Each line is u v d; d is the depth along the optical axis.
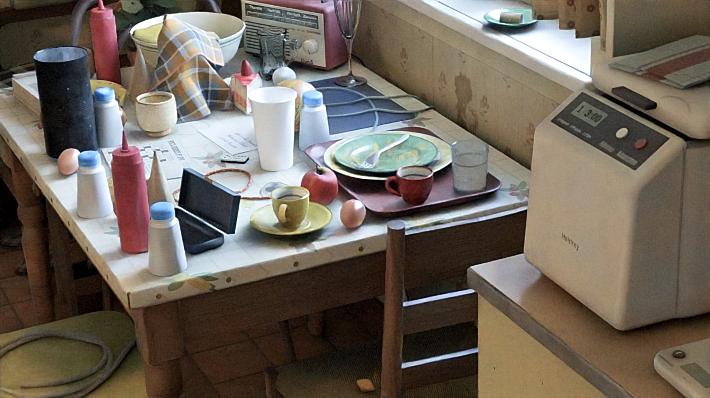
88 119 2.797
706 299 1.892
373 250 2.454
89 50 3.213
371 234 2.453
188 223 2.513
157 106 2.873
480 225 2.174
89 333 2.792
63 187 2.692
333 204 2.574
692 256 1.858
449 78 3.041
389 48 3.279
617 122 1.886
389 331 2.199
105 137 2.862
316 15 3.187
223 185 2.672
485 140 2.951
